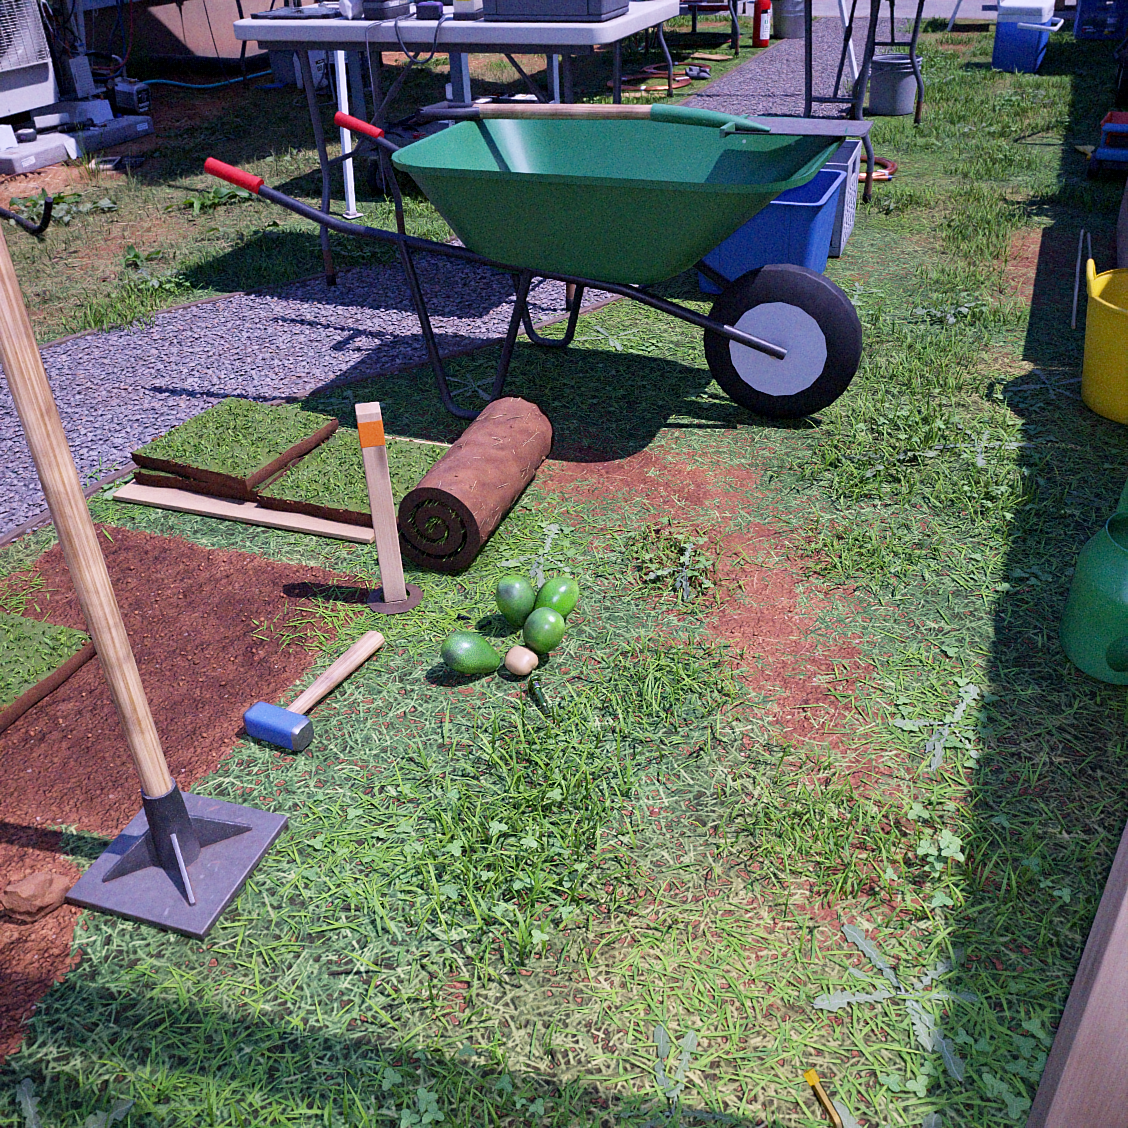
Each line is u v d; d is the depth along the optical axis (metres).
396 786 1.523
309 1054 1.181
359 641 1.761
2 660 1.748
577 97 5.902
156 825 1.351
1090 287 2.310
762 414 2.456
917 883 1.343
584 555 2.009
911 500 2.133
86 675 1.765
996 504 2.108
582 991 1.235
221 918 1.341
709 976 1.243
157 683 1.739
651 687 1.683
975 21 7.881
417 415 2.549
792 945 1.276
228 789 1.531
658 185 1.997
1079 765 1.506
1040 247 3.427
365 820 1.472
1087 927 1.277
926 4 8.811
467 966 1.269
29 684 1.694
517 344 2.902
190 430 2.350
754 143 2.443
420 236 3.728
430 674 1.731
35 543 2.125
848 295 3.118
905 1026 1.179
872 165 3.833
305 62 3.055
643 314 3.054
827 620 1.811
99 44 6.177
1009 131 4.771
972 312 2.919
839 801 1.465
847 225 3.488
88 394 2.741
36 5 5.017
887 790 1.479
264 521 2.132
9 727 1.662
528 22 2.690
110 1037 1.208
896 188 4.060
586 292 3.238
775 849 1.390
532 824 1.453
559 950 1.283
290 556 2.046
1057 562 1.931
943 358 2.714
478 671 1.695
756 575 1.933
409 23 2.777
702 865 1.383
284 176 4.622
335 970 1.271
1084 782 1.479
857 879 1.344
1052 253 3.374
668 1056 1.164
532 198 2.140
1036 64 5.987
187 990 1.255
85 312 3.152
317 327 3.068
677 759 1.546
